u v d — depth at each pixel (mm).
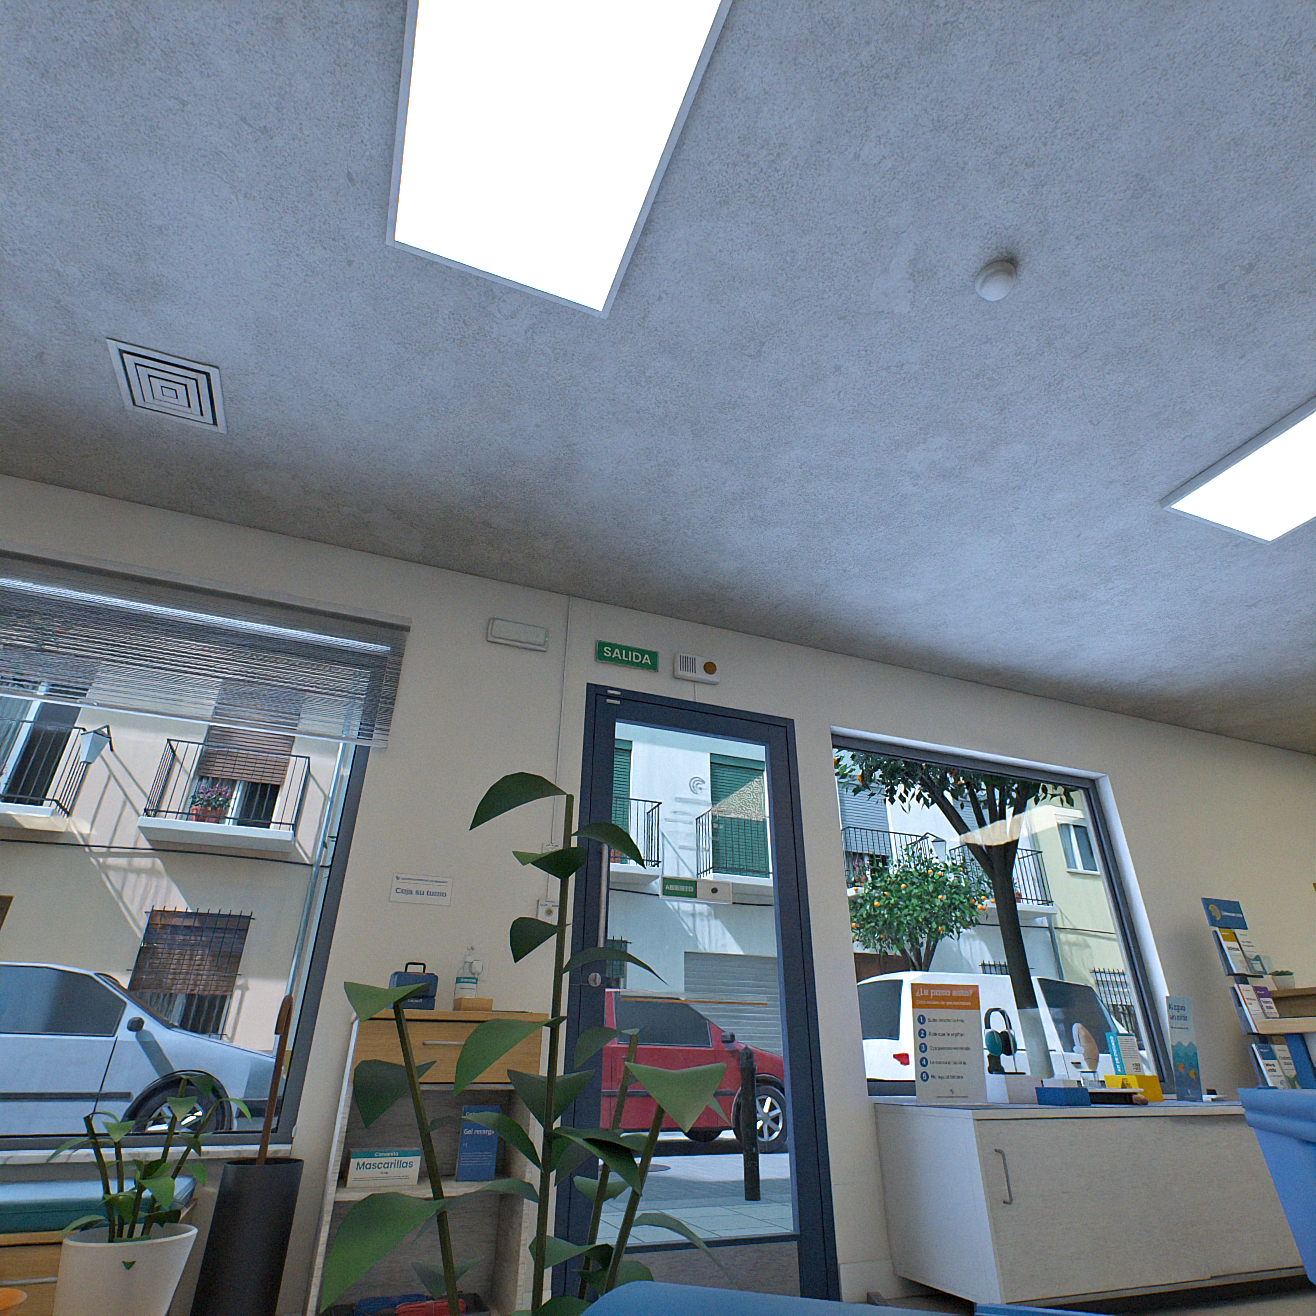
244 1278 1938
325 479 2851
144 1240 766
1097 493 2897
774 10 1584
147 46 1645
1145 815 4358
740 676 3709
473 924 2767
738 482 2854
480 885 2835
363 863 2719
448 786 2950
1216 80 1691
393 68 1679
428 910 2732
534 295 2169
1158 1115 2854
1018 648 3958
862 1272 2736
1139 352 2330
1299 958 4320
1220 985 4004
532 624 3402
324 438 2666
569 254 2021
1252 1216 2847
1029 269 2091
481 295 2170
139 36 1629
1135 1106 2847
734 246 2037
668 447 2695
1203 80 1691
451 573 3361
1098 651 3982
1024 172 1866
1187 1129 2908
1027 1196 2530
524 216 1931
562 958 908
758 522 3061
